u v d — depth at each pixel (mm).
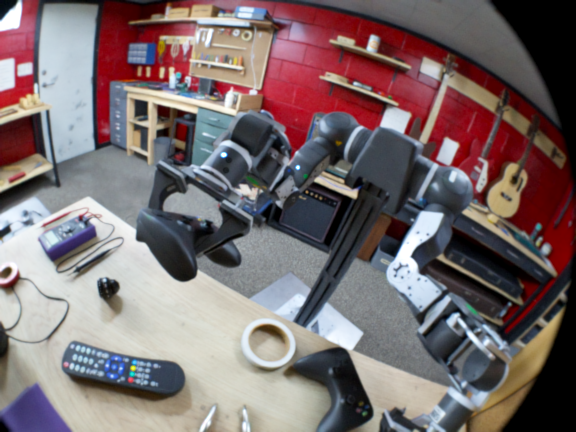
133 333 380
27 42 1289
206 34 2124
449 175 395
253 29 1920
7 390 199
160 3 2126
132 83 2476
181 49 2350
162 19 2045
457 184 382
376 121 1888
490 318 1579
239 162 319
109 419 248
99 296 417
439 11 826
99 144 2850
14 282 355
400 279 369
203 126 2152
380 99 1783
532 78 719
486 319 1696
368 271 2001
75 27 1678
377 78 1709
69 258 464
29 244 452
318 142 551
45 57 1580
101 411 253
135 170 2583
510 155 1356
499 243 1300
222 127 2071
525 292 1396
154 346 372
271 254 1936
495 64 987
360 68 1734
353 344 869
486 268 1482
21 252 425
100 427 233
